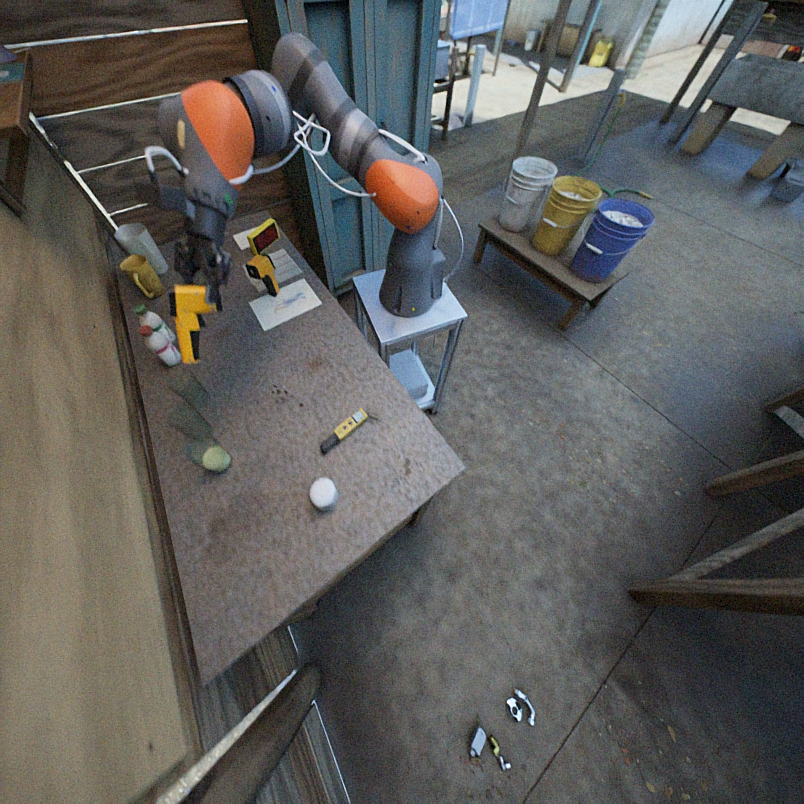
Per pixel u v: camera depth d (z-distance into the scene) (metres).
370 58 1.302
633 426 1.678
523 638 1.180
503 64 6.030
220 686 0.636
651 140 3.900
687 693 1.096
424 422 0.801
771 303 2.223
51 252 0.822
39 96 1.116
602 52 5.726
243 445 0.765
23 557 0.383
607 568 1.308
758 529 1.393
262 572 0.615
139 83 1.236
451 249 2.592
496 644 1.170
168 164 1.451
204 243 0.579
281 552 0.635
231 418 0.807
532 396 1.785
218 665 0.538
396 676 1.120
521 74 5.629
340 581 1.282
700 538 1.376
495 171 3.419
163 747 0.434
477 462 1.566
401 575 1.294
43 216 0.880
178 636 0.592
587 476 1.524
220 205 0.559
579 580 1.284
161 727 0.446
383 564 1.316
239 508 0.683
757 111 3.118
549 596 1.254
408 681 1.113
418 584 1.277
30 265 0.702
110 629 0.446
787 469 1.189
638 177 3.330
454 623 1.205
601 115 3.193
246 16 1.266
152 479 0.777
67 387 0.617
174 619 0.604
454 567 1.310
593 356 1.950
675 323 2.112
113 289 1.161
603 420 1.699
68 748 0.331
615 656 1.151
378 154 0.752
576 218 1.819
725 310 2.183
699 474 1.532
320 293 1.080
